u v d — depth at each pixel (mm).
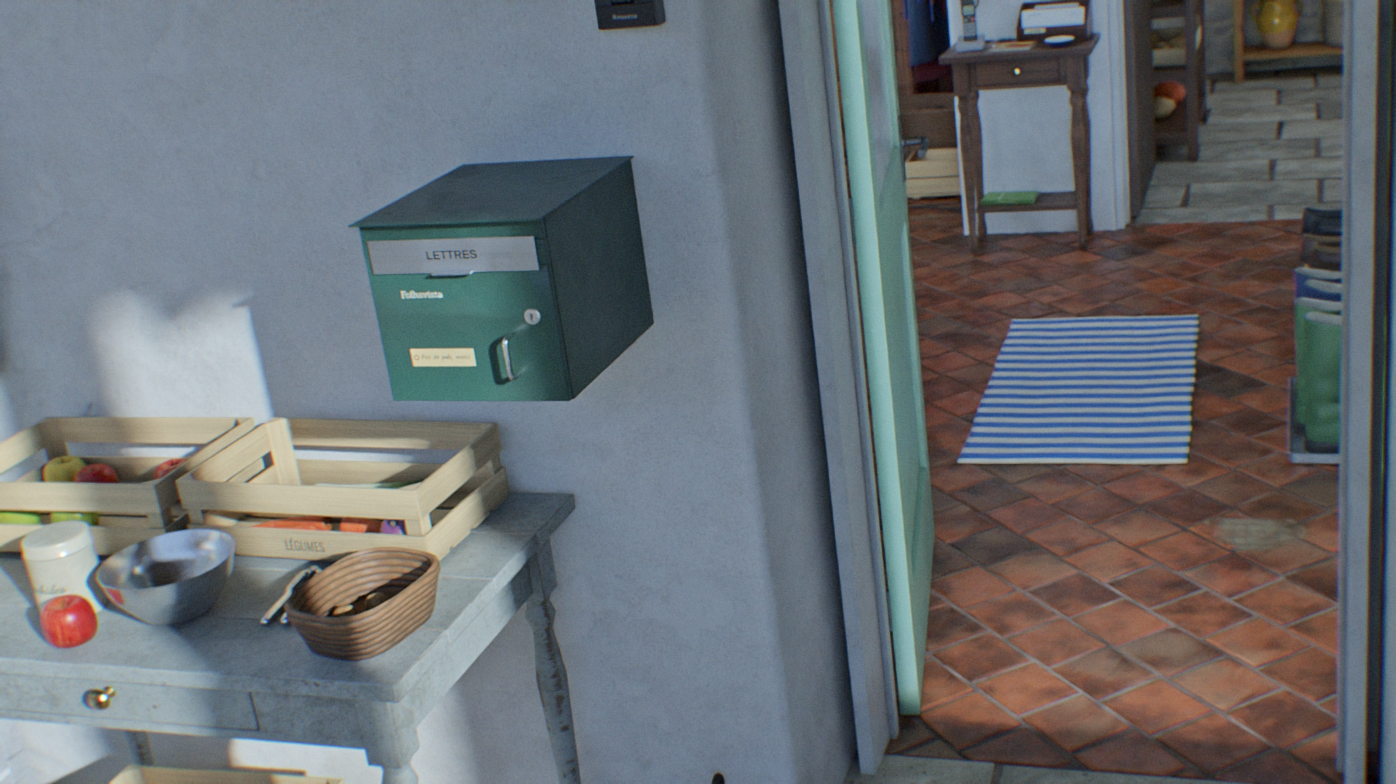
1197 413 4617
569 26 2457
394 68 2576
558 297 2257
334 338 2800
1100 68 6241
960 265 6246
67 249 2912
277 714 2344
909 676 3281
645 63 2441
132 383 2978
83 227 2883
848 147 2917
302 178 2703
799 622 2859
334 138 2656
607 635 2848
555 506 2687
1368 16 2383
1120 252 6154
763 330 2666
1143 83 6708
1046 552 3941
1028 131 6415
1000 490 4291
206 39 2664
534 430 2740
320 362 2828
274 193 2731
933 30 7820
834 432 2902
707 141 2456
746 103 2583
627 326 2490
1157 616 3591
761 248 2656
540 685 2792
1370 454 2616
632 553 2768
